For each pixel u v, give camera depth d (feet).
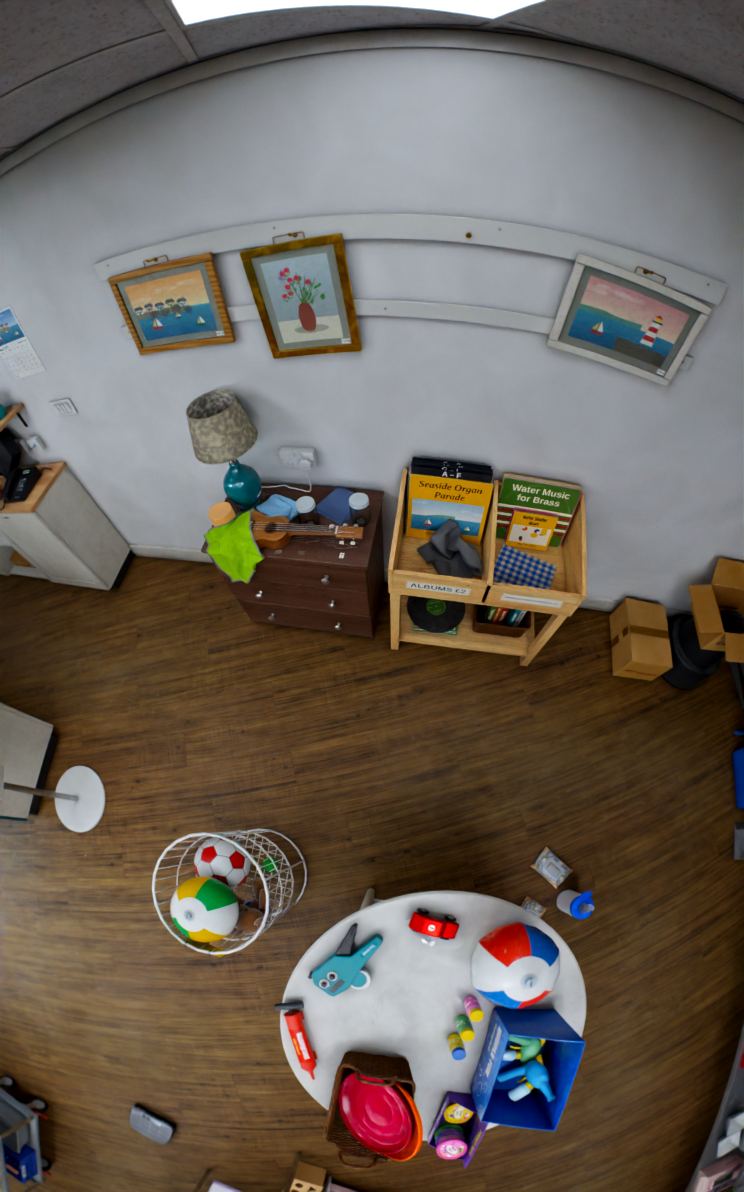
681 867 4.942
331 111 1.596
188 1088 3.327
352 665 6.892
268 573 5.482
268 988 4.401
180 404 4.517
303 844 5.523
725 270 2.003
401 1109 1.829
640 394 3.441
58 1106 2.532
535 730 6.261
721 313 2.362
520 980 2.158
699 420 3.452
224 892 3.611
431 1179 2.473
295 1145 2.882
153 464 5.586
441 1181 2.435
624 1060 3.388
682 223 1.822
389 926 3.054
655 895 4.785
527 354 3.411
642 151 1.427
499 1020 2.374
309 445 4.997
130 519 7.023
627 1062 3.356
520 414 4.075
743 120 0.810
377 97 1.479
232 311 3.321
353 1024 2.570
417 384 3.981
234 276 2.995
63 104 0.925
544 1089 1.818
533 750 6.108
